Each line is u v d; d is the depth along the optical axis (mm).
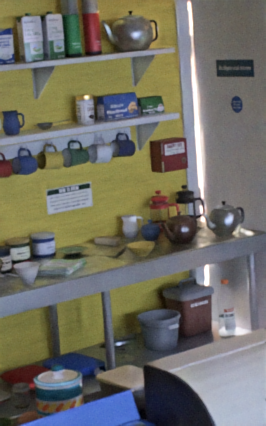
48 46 5107
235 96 5560
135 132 5600
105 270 4885
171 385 2579
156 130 5675
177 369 2612
